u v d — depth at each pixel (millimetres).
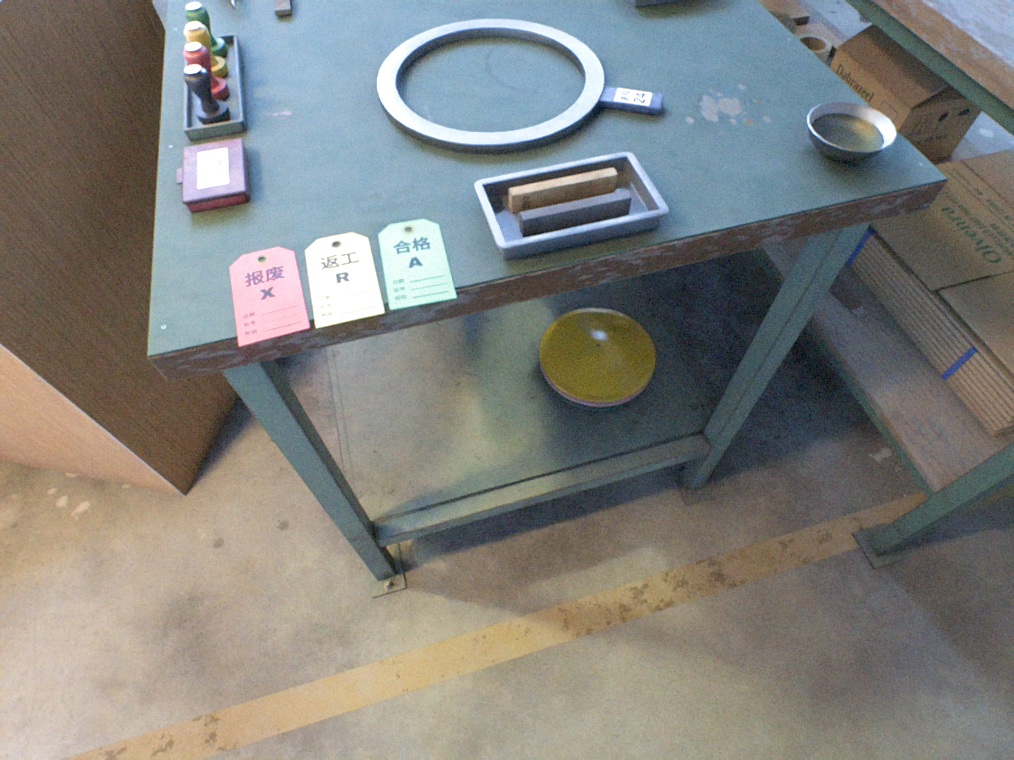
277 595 1219
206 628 1185
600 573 1239
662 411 1194
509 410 1198
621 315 1273
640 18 806
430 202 604
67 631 1183
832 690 1117
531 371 1249
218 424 1421
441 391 1224
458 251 566
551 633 1175
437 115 687
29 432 1179
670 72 733
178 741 1079
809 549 1263
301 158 645
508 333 1305
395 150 652
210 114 660
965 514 1304
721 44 768
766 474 1359
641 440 1158
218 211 599
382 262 557
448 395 1218
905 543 1200
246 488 1349
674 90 711
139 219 1082
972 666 1138
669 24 797
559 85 719
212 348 514
